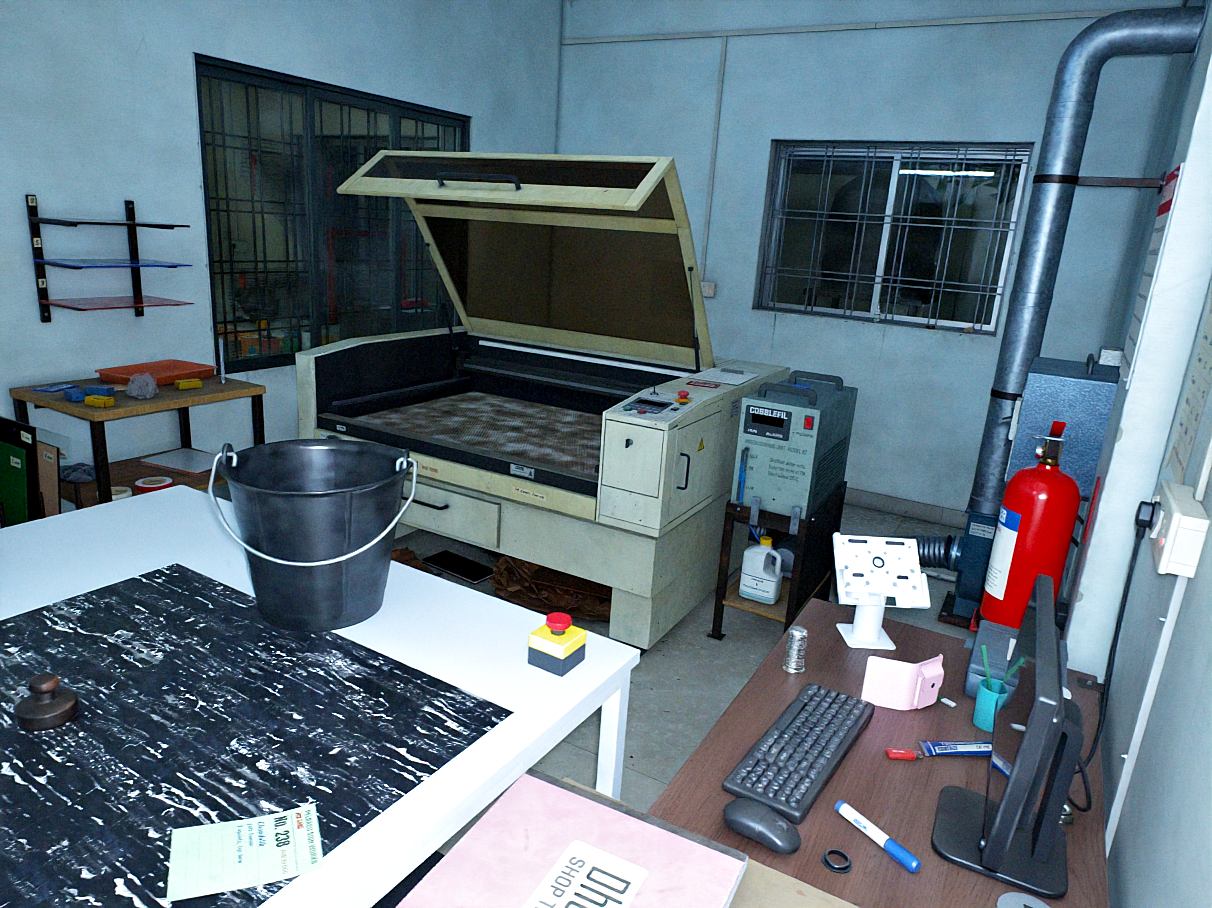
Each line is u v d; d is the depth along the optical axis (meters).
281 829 0.914
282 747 1.054
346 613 1.353
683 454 2.726
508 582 3.325
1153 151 3.602
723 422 3.049
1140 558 1.503
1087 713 1.475
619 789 1.428
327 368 3.446
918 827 1.157
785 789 1.181
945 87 4.240
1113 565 1.569
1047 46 3.986
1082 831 1.171
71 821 0.907
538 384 4.059
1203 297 1.412
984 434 3.225
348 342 3.578
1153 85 3.815
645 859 0.894
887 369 4.683
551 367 3.999
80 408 2.640
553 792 0.989
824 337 4.824
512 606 1.481
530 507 3.055
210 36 3.237
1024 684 1.013
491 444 3.274
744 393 3.197
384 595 1.490
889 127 4.411
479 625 1.404
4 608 1.353
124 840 0.885
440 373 4.091
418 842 0.926
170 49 3.110
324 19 3.681
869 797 1.212
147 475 3.073
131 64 2.998
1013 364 3.085
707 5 4.755
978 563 3.300
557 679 1.255
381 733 1.096
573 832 0.926
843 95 4.492
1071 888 1.064
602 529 2.912
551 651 1.260
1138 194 3.930
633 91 5.092
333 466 1.509
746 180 4.857
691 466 2.848
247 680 1.196
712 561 3.439
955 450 4.592
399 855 0.900
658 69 4.982
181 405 2.851
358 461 1.506
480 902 0.823
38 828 0.894
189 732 1.071
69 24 2.797
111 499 2.712
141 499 1.875
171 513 1.805
